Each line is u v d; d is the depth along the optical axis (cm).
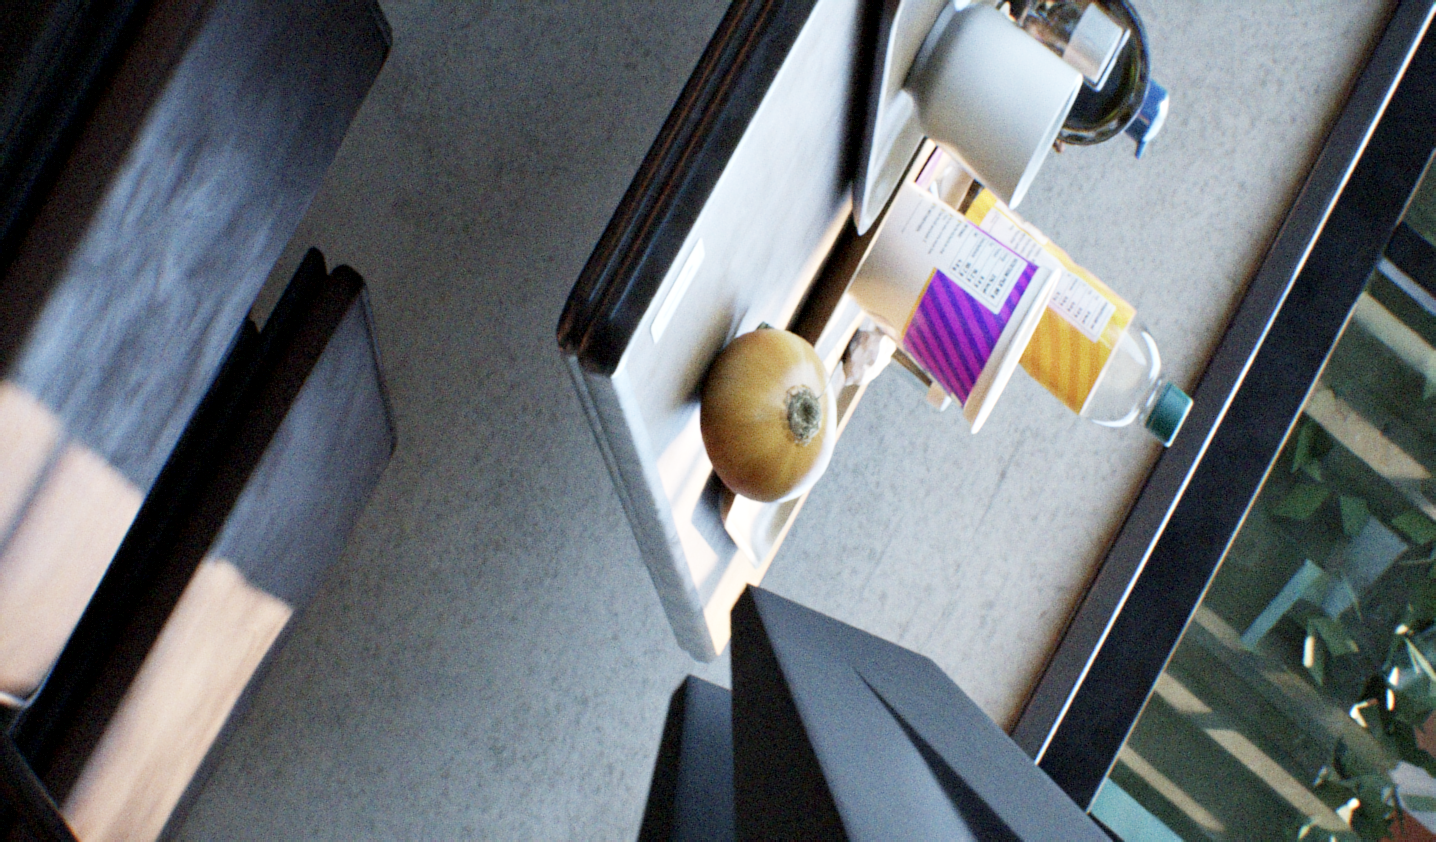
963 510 307.1
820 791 15.3
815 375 195.6
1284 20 310.6
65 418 191.5
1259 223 308.8
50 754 240.4
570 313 168.3
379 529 308.6
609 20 312.6
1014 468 307.3
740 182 174.7
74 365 189.0
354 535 308.6
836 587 306.8
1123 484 306.9
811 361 195.9
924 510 307.2
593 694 306.5
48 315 181.2
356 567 308.3
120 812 250.2
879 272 229.3
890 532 307.1
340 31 205.2
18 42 177.3
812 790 15.4
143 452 210.1
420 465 309.1
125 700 238.3
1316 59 310.2
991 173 208.8
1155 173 309.6
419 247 311.1
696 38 312.2
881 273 229.3
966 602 306.3
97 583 217.2
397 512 308.7
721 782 16.9
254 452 240.3
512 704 306.7
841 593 306.7
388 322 310.5
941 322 228.4
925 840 15.3
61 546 203.1
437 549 308.3
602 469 308.5
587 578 307.6
